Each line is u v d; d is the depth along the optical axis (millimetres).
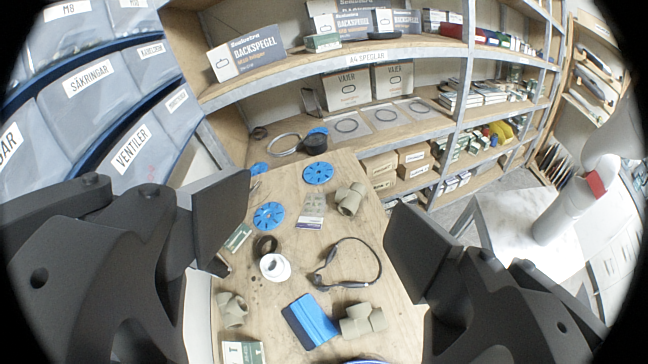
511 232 308
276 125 955
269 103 931
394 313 268
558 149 903
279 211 478
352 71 793
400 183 972
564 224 164
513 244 287
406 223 62
